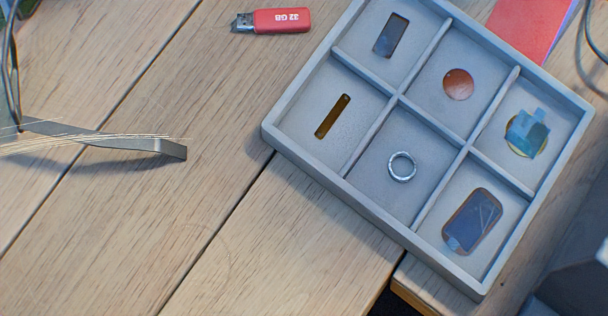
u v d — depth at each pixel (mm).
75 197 730
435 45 756
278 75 764
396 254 718
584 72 768
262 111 754
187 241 720
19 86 760
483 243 714
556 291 639
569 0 786
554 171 716
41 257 715
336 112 746
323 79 756
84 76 763
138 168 738
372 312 976
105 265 713
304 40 774
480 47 767
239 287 709
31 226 723
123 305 704
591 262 570
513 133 742
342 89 754
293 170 738
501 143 740
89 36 774
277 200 731
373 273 713
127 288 708
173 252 717
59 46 771
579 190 735
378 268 714
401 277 712
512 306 705
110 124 750
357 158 727
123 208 728
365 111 748
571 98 736
